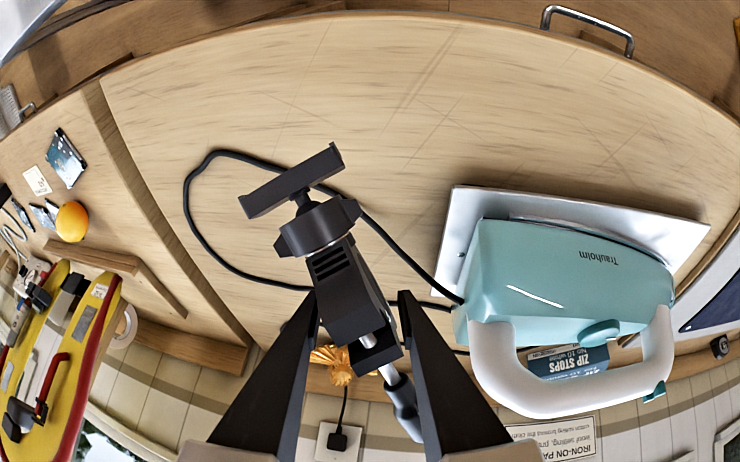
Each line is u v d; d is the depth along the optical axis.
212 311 0.504
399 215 0.268
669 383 0.469
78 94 0.186
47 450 0.181
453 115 0.191
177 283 0.446
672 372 0.471
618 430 0.436
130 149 0.241
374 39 0.159
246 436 0.059
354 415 0.546
